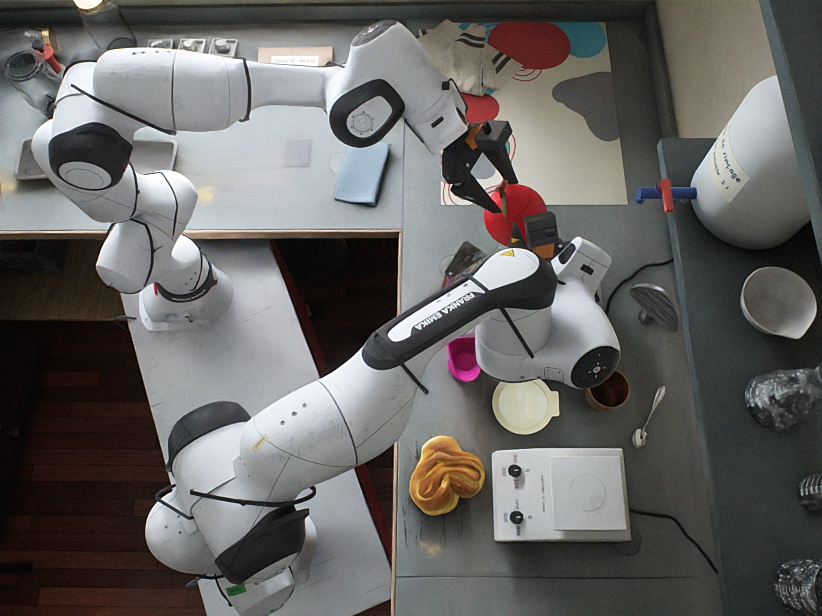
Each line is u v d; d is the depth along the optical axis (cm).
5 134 165.8
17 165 159.4
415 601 125.3
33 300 222.7
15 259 228.5
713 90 135.5
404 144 162.7
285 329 155.0
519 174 158.7
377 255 251.2
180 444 76.5
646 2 172.0
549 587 125.8
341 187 157.9
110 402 232.2
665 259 150.2
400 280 149.5
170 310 149.1
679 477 132.7
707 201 93.3
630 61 170.7
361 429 72.6
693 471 133.1
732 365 89.7
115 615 207.2
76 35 177.1
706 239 96.6
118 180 96.6
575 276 90.8
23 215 157.2
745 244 94.1
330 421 71.5
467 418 137.8
